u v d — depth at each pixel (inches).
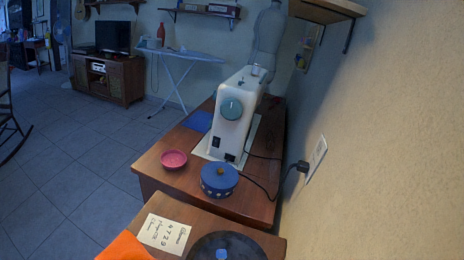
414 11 5.26
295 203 17.82
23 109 72.06
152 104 100.80
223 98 22.63
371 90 9.30
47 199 39.89
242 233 14.85
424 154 4.30
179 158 25.34
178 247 13.40
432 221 3.07
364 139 8.96
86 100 92.43
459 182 2.55
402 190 4.93
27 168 45.33
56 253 29.16
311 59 34.05
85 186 48.42
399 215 4.60
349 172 9.57
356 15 11.84
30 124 64.16
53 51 115.73
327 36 23.99
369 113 9.06
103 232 38.60
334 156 12.49
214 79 86.09
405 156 5.31
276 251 14.31
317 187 13.74
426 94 4.64
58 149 57.43
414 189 4.33
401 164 5.43
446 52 3.54
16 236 26.80
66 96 92.45
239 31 72.19
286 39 67.90
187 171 24.19
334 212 9.58
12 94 82.25
